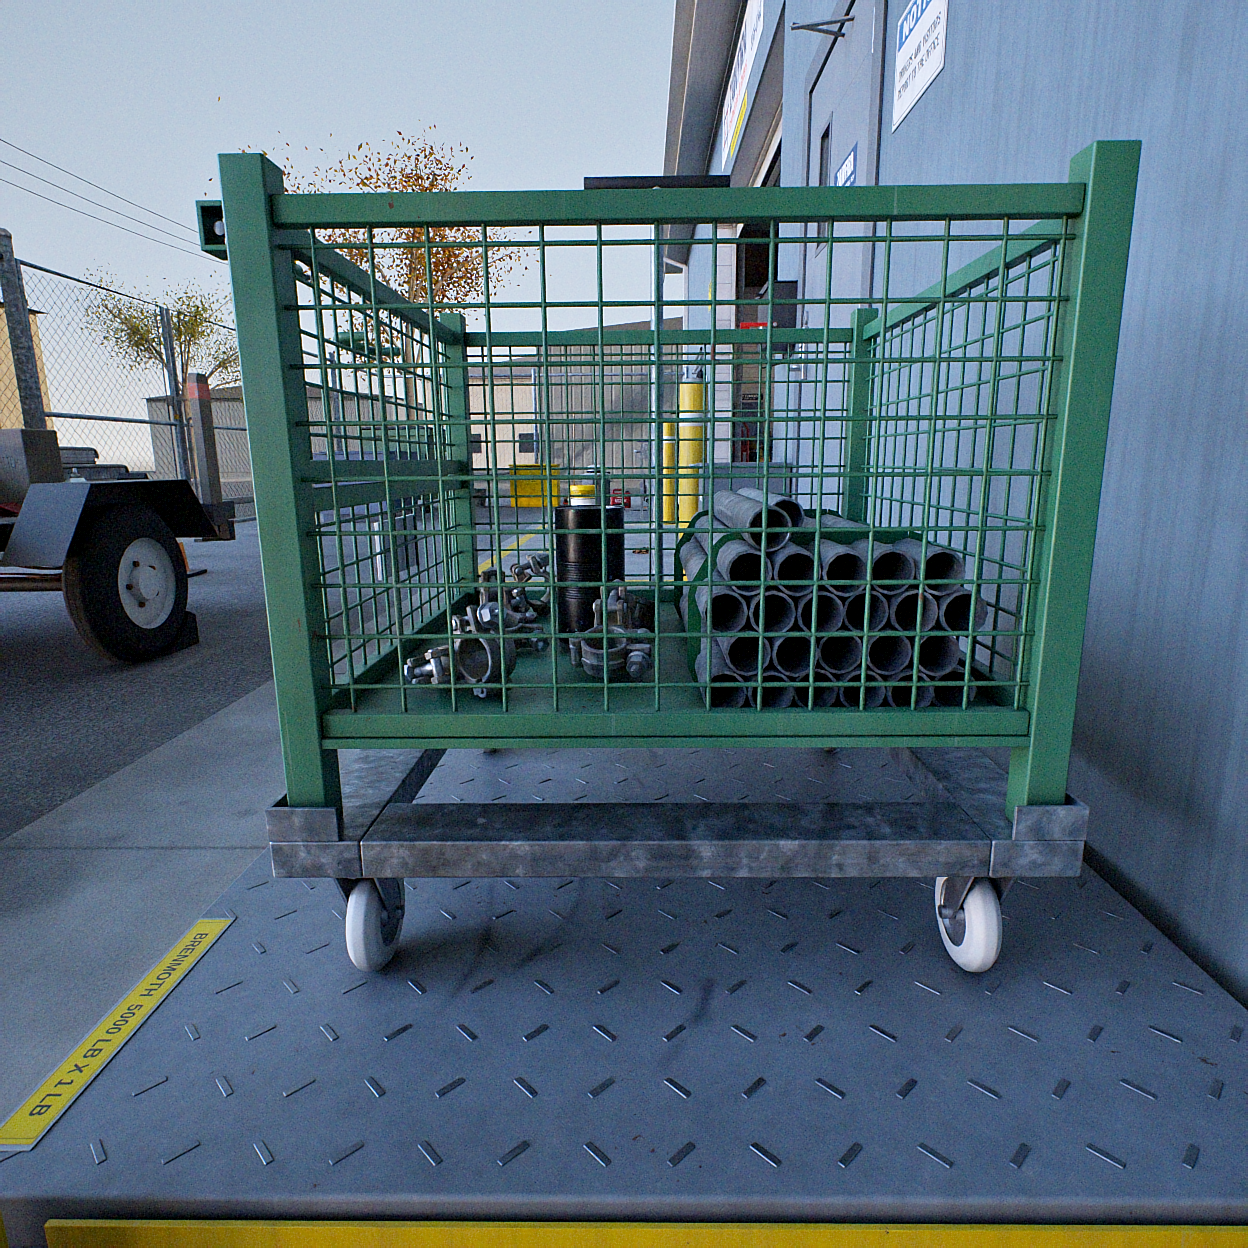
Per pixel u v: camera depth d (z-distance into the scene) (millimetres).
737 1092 710
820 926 960
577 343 1385
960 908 868
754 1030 787
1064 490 700
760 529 725
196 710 2063
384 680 966
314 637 748
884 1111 688
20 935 1084
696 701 872
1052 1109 688
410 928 964
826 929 954
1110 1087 712
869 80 2306
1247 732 875
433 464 1230
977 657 1580
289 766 766
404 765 957
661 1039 776
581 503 8118
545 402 703
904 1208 607
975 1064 740
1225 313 904
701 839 765
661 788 1367
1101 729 1154
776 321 3387
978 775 912
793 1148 652
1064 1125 672
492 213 663
